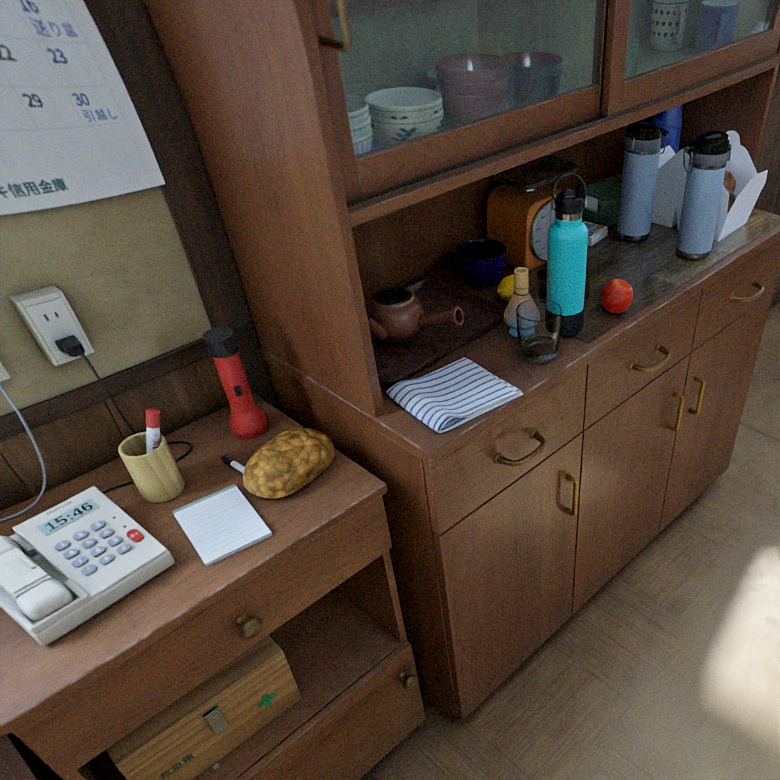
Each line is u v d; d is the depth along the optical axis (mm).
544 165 1560
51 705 902
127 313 1152
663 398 1714
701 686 1836
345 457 1236
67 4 960
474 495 1281
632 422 1645
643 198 1616
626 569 2131
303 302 1141
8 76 946
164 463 1117
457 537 1302
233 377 1200
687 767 1676
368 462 1292
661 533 2243
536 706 1793
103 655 936
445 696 1679
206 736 1255
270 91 907
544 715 1774
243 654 1286
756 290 1841
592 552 1824
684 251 1607
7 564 971
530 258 1562
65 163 1005
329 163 906
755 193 1700
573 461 1512
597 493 1680
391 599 1402
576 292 1306
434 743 1721
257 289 1231
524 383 1256
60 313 1060
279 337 1272
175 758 1225
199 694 1227
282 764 1348
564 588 1793
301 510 1137
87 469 1221
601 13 1193
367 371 1117
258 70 902
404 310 1295
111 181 1049
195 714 1209
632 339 1460
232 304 1274
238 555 1065
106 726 991
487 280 1492
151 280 1156
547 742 1722
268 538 1091
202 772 1294
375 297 1352
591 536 1771
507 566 1504
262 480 1123
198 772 1286
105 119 1017
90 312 1111
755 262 1753
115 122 1025
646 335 1498
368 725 1521
